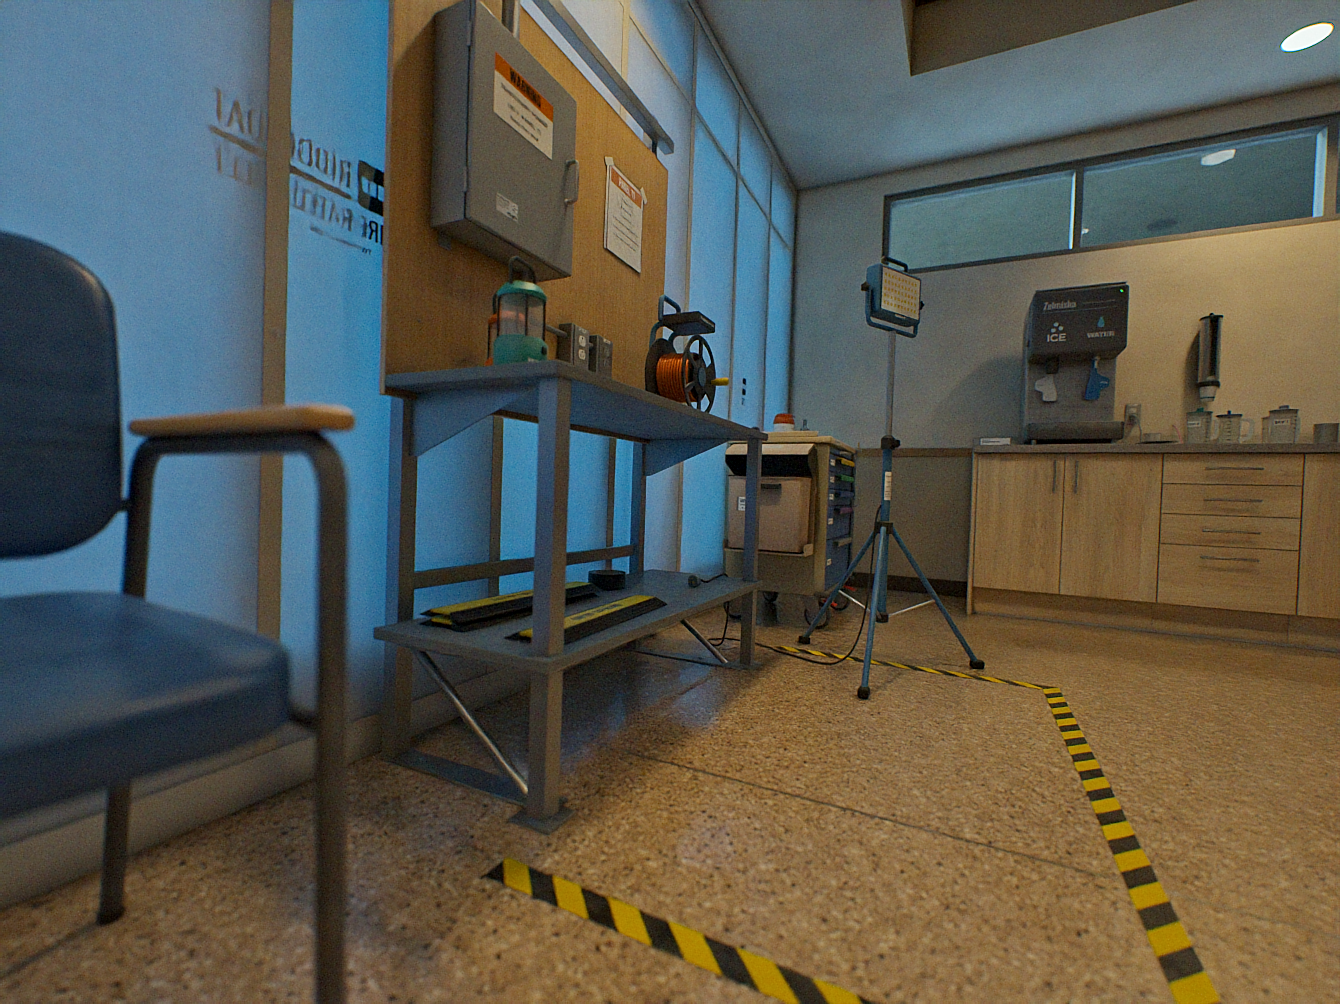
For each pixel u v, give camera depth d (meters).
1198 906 0.884
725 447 3.147
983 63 2.926
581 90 1.741
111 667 0.418
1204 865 0.987
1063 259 3.496
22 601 0.604
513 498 1.680
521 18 1.504
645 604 1.490
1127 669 2.176
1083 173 3.472
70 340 0.677
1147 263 3.319
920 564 3.843
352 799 1.104
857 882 0.913
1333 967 0.773
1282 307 3.070
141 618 0.547
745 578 2.049
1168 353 3.278
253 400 1.059
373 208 1.257
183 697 0.420
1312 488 2.564
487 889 0.869
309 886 0.863
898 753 1.385
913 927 0.820
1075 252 3.490
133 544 0.738
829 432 4.105
